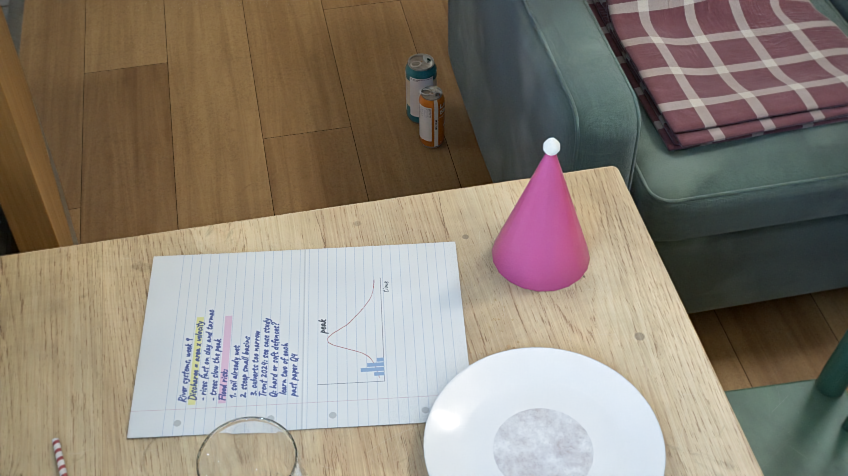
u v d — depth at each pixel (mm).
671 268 1750
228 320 1016
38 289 1045
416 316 1017
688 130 1636
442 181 2231
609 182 1141
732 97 1685
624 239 1085
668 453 914
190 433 930
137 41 2572
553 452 906
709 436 925
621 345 993
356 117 2373
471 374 952
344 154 2290
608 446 910
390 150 2298
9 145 1155
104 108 2402
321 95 2426
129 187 2227
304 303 1030
